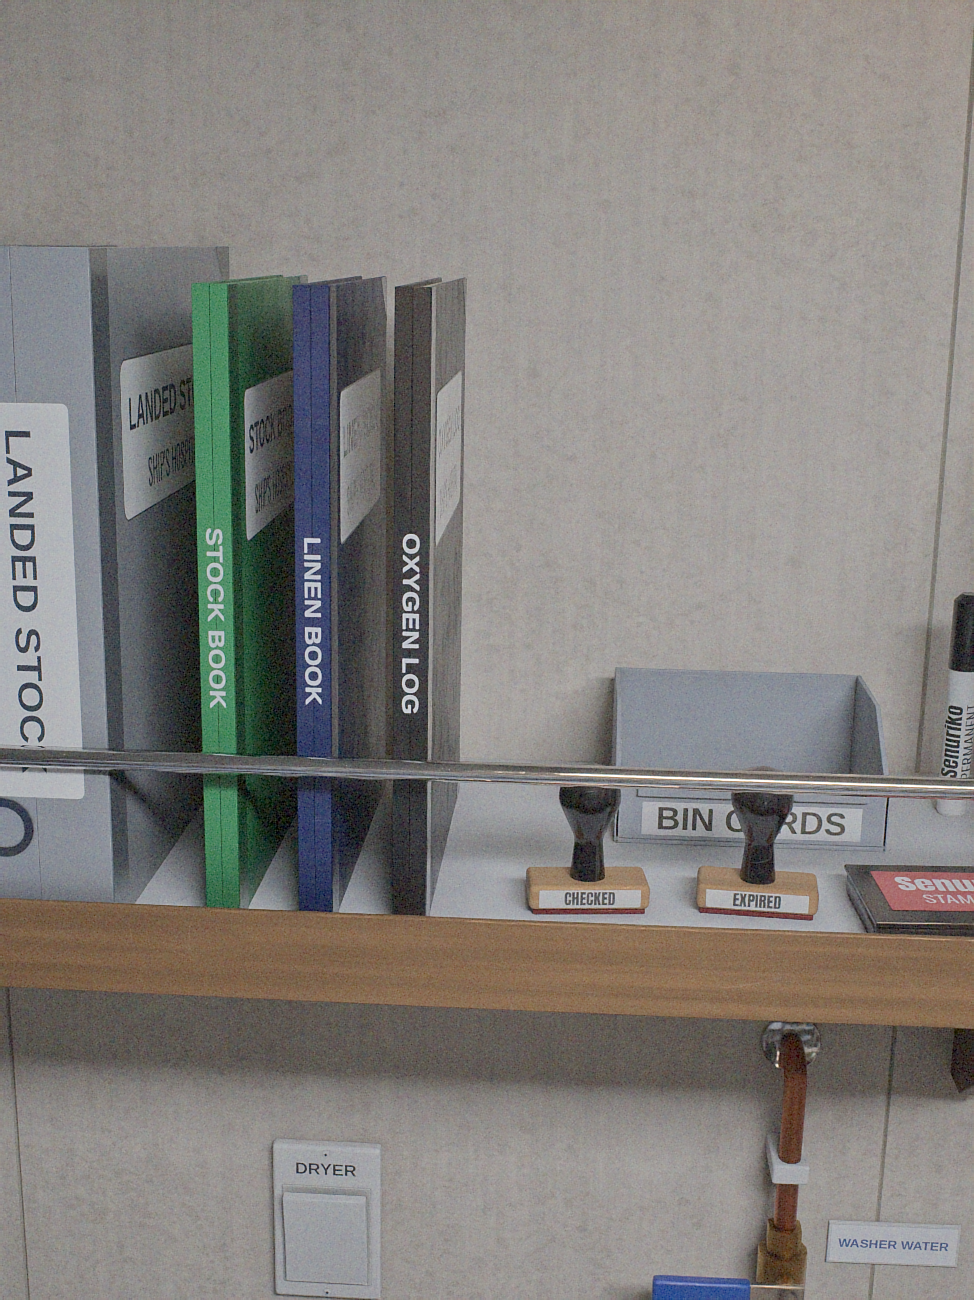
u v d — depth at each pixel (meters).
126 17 0.963
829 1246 1.123
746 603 1.023
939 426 0.989
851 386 0.987
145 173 0.983
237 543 0.759
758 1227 1.126
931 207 0.960
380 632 0.949
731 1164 1.116
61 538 0.735
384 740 0.986
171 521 0.865
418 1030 1.106
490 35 0.952
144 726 0.824
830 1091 1.098
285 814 0.911
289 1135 1.132
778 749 1.013
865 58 0.942
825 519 1.007
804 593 1.019
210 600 0.754
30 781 0.764
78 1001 1.118
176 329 0.862
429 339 0.720
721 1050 1.096
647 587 1.024
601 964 0.753
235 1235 1.154
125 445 0.772
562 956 0.753
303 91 0.966
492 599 1.032
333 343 0.735
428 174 0.973
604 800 0.796
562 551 1.022
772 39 0.943
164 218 0.989
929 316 0.974
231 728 0.768
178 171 0.982
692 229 0.971
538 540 1.022
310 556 0.746
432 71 0.959
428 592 0.748
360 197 0.979
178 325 0.866
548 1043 1.103
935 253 0.966
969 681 0.939
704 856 0.892
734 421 0.997
